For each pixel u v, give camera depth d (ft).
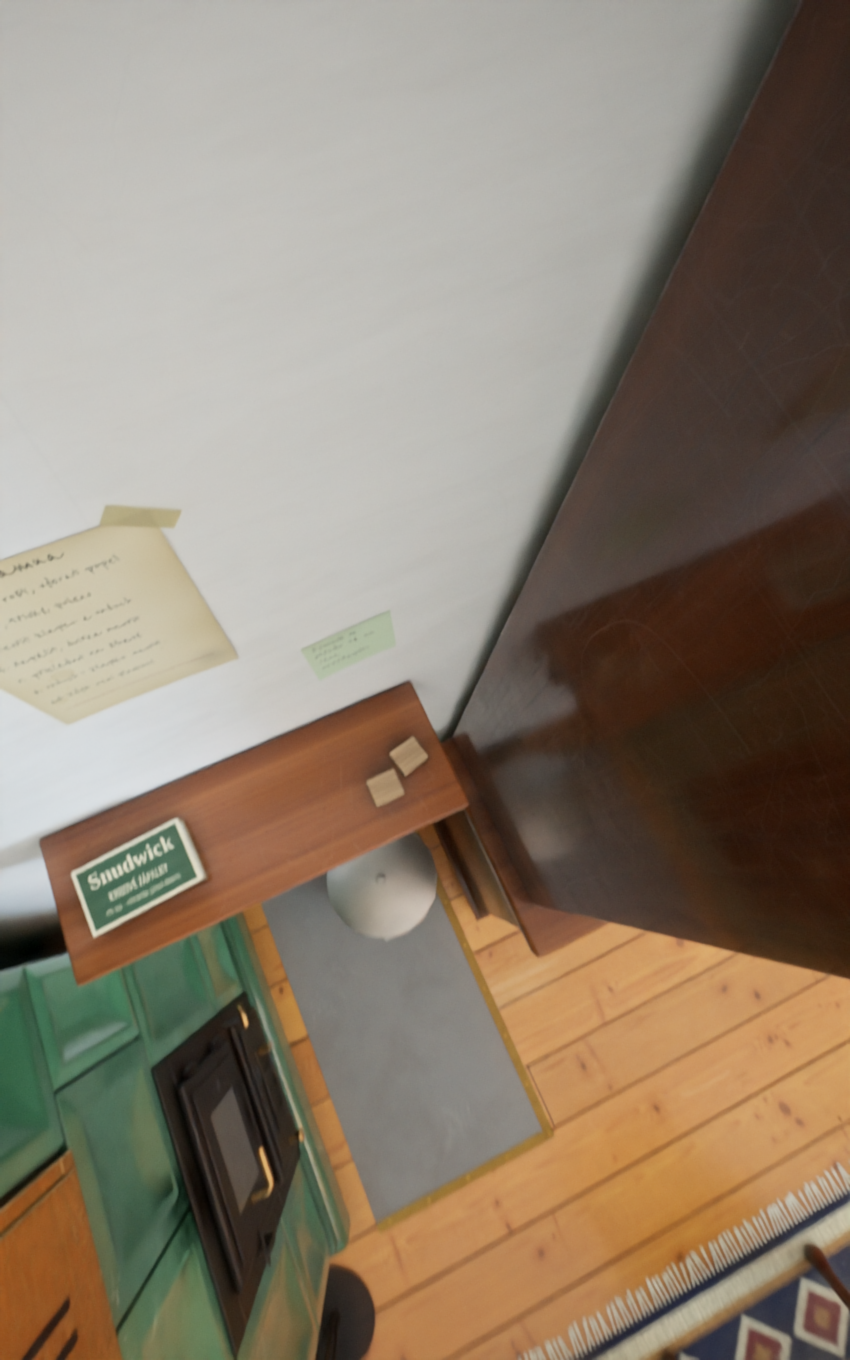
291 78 0.467
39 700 1.151
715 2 0.548
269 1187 3.145
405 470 0.999
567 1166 4.682
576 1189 4.638
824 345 0.591
